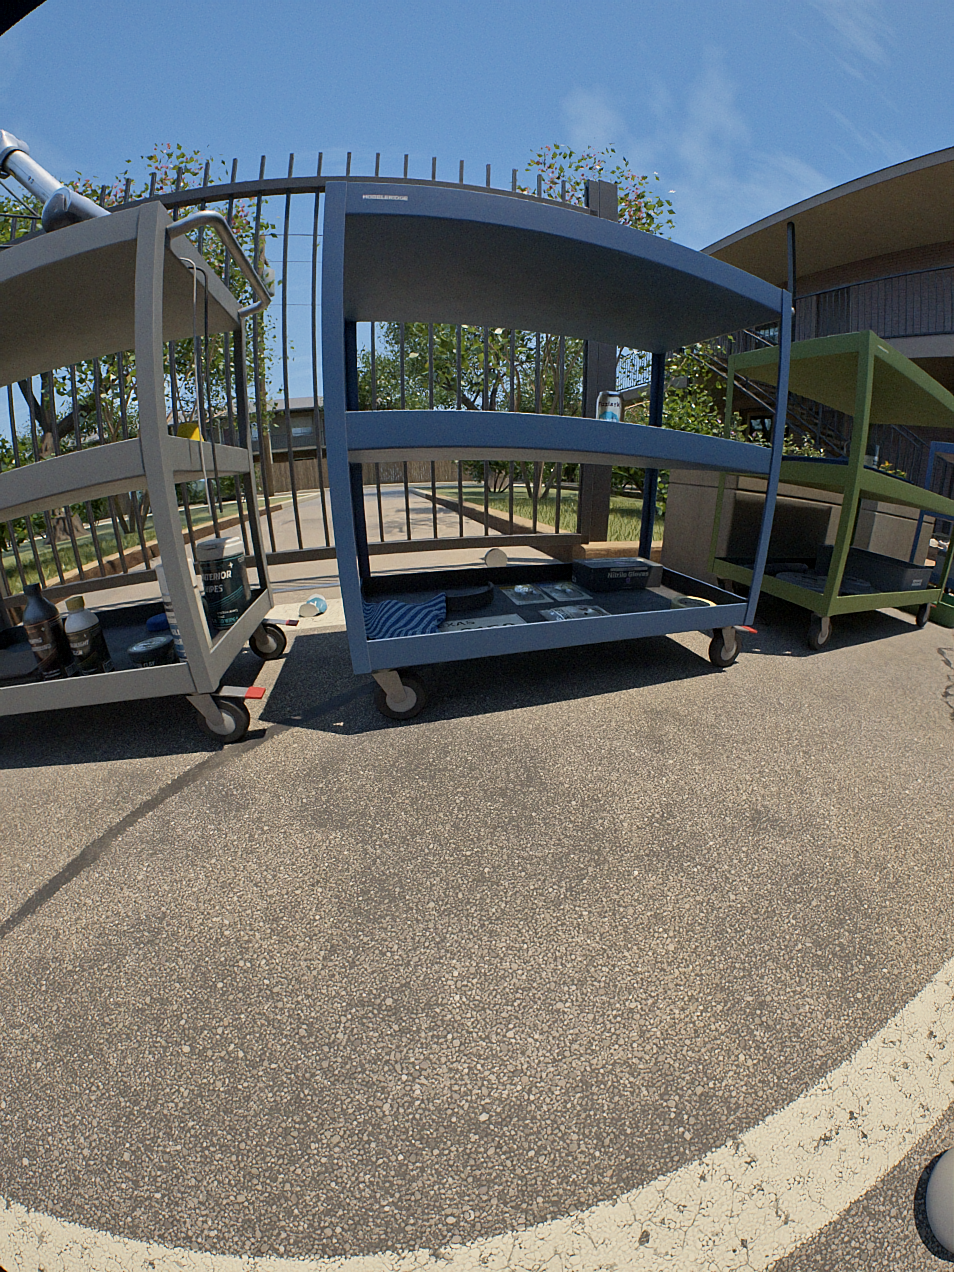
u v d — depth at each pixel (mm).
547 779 603
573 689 858
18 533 1916
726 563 1302
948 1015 212
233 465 707
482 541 1727
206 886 389
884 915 338
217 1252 84
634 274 556
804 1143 163
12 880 306
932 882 358
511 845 488
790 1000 281
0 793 429
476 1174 176
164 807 491
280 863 437
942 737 637
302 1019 276
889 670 937
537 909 405
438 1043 273
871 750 626
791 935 345
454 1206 153
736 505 1396
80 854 380
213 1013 261
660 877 437
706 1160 171
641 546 1237
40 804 436
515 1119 216
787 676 911
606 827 514
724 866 443
